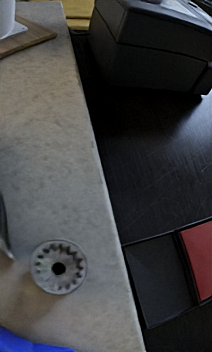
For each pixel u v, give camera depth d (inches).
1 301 5.41
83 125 8.97
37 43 11.16
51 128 8.57
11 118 8.39
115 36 11.63
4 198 6.93
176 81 15.25
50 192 7.39
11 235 6.45
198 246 10.49
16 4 13.99
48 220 6.95
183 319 9.02
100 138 12.84
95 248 6.88
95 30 14.88
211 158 14.26
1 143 7.79
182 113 15.64
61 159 8.05
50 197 7.32
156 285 9.59
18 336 4.98
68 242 5.22
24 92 9.16
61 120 8.85
